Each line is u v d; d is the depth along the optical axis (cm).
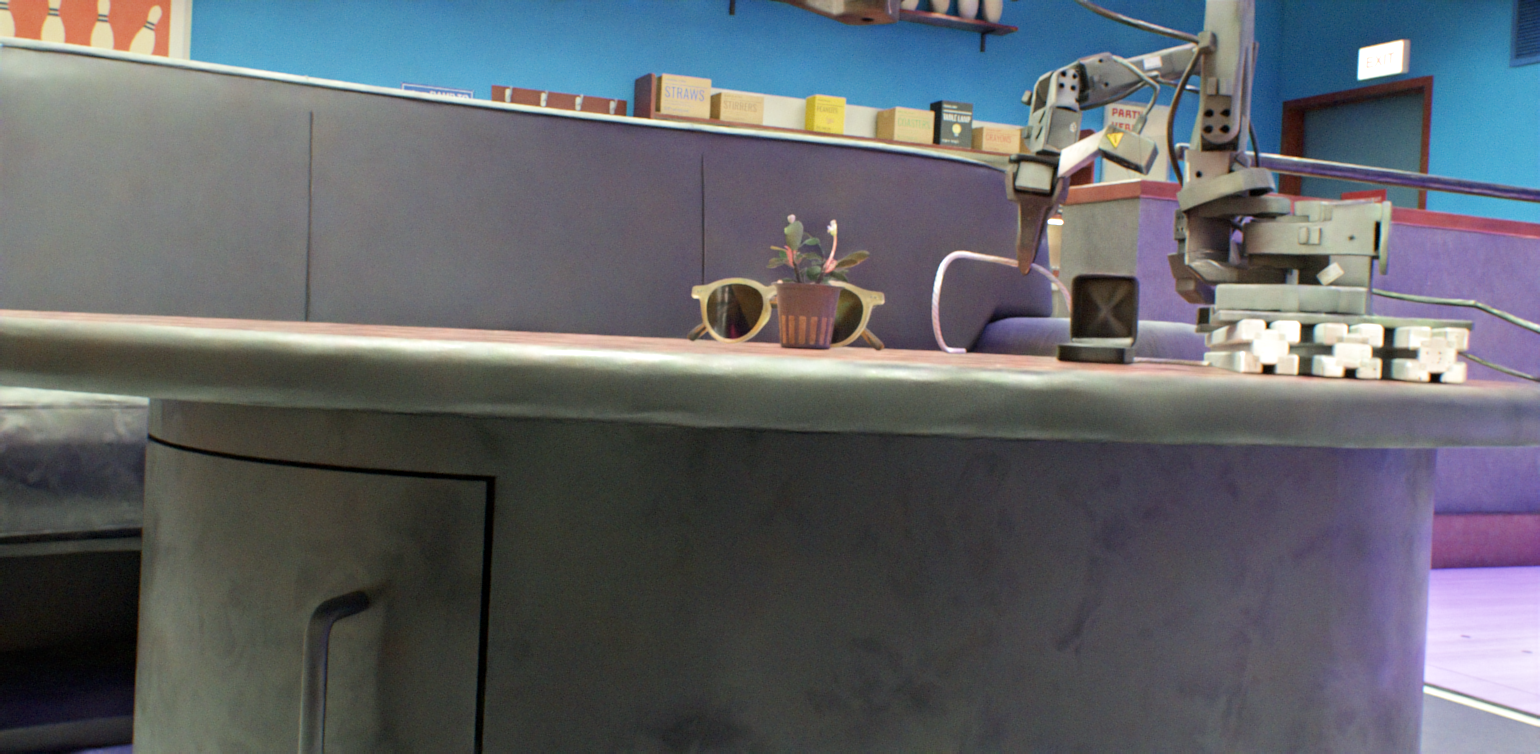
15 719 167.5
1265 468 85.3
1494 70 758.1
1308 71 878.3
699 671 69.9
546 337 91.6
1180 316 347.2
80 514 154.7
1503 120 751.8
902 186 266.0
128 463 157.5
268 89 221.3
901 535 74.6
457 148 235.1
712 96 733.5
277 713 70.1
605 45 721.0
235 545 71.6
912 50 792.6
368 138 227.9
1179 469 82.5
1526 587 351.7
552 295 240.5
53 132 201.4
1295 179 894.5
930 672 75.6
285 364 56.0
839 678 73.2
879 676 74.3
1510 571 378.5
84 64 205.9
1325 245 86.3
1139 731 81.8
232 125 216.5
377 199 227.5
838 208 261.7
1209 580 83.7
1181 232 124.8
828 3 101.6
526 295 238.5
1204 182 88.7
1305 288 83.8
